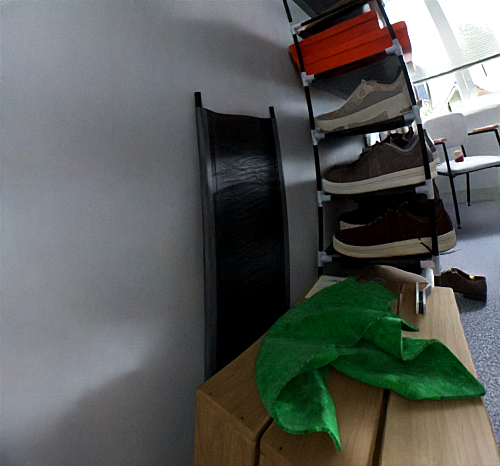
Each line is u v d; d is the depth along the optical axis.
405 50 0.452
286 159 0.550
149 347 0.215
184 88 0.418
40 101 0.275
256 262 0.357
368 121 0.467
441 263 0.589
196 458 0.102
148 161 0.331
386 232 0.346
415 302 0.180
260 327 0.296
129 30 0.390
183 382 0.206
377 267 0.391
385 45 0.476
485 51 1.147
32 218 0.221
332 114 0.560
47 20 0.314
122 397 0.162
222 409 0.121
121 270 0.249
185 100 0.410
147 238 0.286
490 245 0.512
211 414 0.124
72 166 0.270
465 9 1.334
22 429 0.099
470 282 0.363
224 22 0.565
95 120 0.308
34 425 0.106
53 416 0.119
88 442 0.115
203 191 0.346
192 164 0.373
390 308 0.189
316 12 0.861
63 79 0.301
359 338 0.155
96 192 0.274
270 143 0.508
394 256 0.317
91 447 0.112
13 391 0.118
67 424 0.119
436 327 0.126
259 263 0.360
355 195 0.420
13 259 0.191
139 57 0.384
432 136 1.292
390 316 0.154
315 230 0.553
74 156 0.276
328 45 0.617
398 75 0.439
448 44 1.465
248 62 0.572
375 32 0.501
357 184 0.439
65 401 0.134
